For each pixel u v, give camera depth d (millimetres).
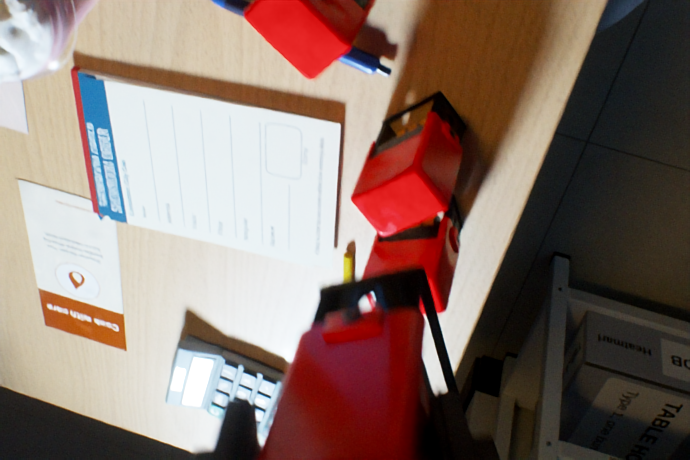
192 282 741
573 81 509
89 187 683
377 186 487
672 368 1389
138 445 2512
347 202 627
